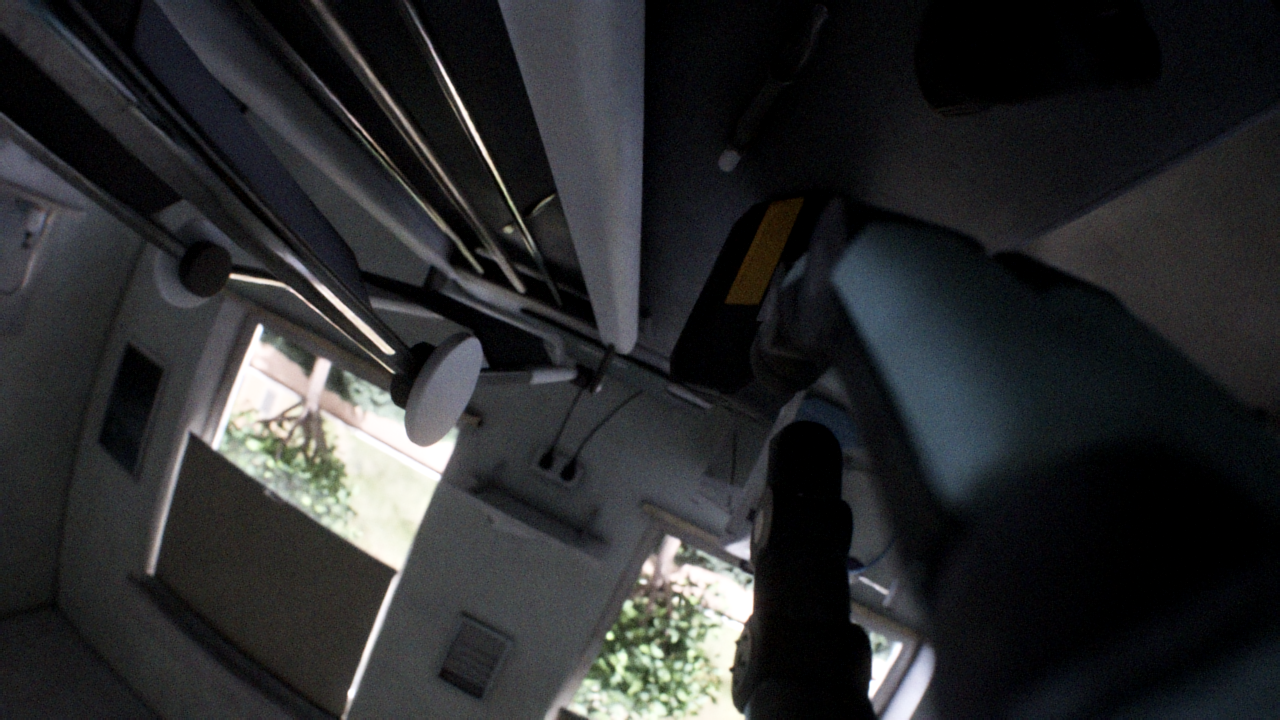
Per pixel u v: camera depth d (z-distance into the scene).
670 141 0.248
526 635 1.701
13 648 1.448
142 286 1.829
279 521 1.821
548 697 1.697
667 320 0.618
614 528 1.679
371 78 0.220
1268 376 0.508
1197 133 0.069
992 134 0.131
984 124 0.129
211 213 0.096
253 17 0.176
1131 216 0.548
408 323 1.726
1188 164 0.378
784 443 0.145
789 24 0.136
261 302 1.772
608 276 0.372
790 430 0.146
